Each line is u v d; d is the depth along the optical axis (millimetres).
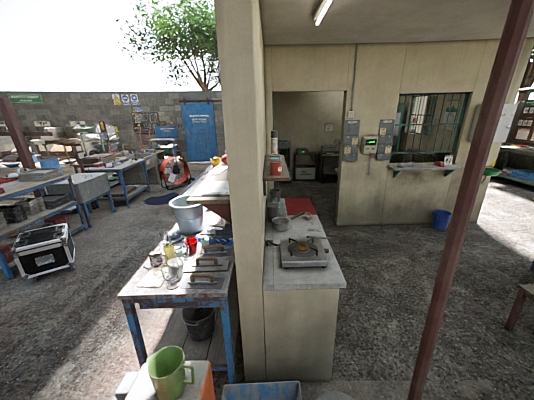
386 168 3773
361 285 2712
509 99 3466
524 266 3007
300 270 1598
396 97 3426
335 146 6251
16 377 1863
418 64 3290
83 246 3593
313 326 1591
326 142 6530
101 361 1948
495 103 863
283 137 6467
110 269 3059
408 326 2200
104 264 3162
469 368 1858
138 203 5218
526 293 1983
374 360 1911
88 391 1751
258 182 1265
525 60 3306
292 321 1574
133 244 3620
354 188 3876
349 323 2238
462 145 3672
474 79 3368
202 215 2096
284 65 3266
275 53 3216
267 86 3350
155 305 1581
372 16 2263
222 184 1570
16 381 1836
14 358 2004
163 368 945
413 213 4042
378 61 3269
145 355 1610
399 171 3641
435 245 3467
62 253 2882
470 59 3285
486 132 897
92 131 9203
